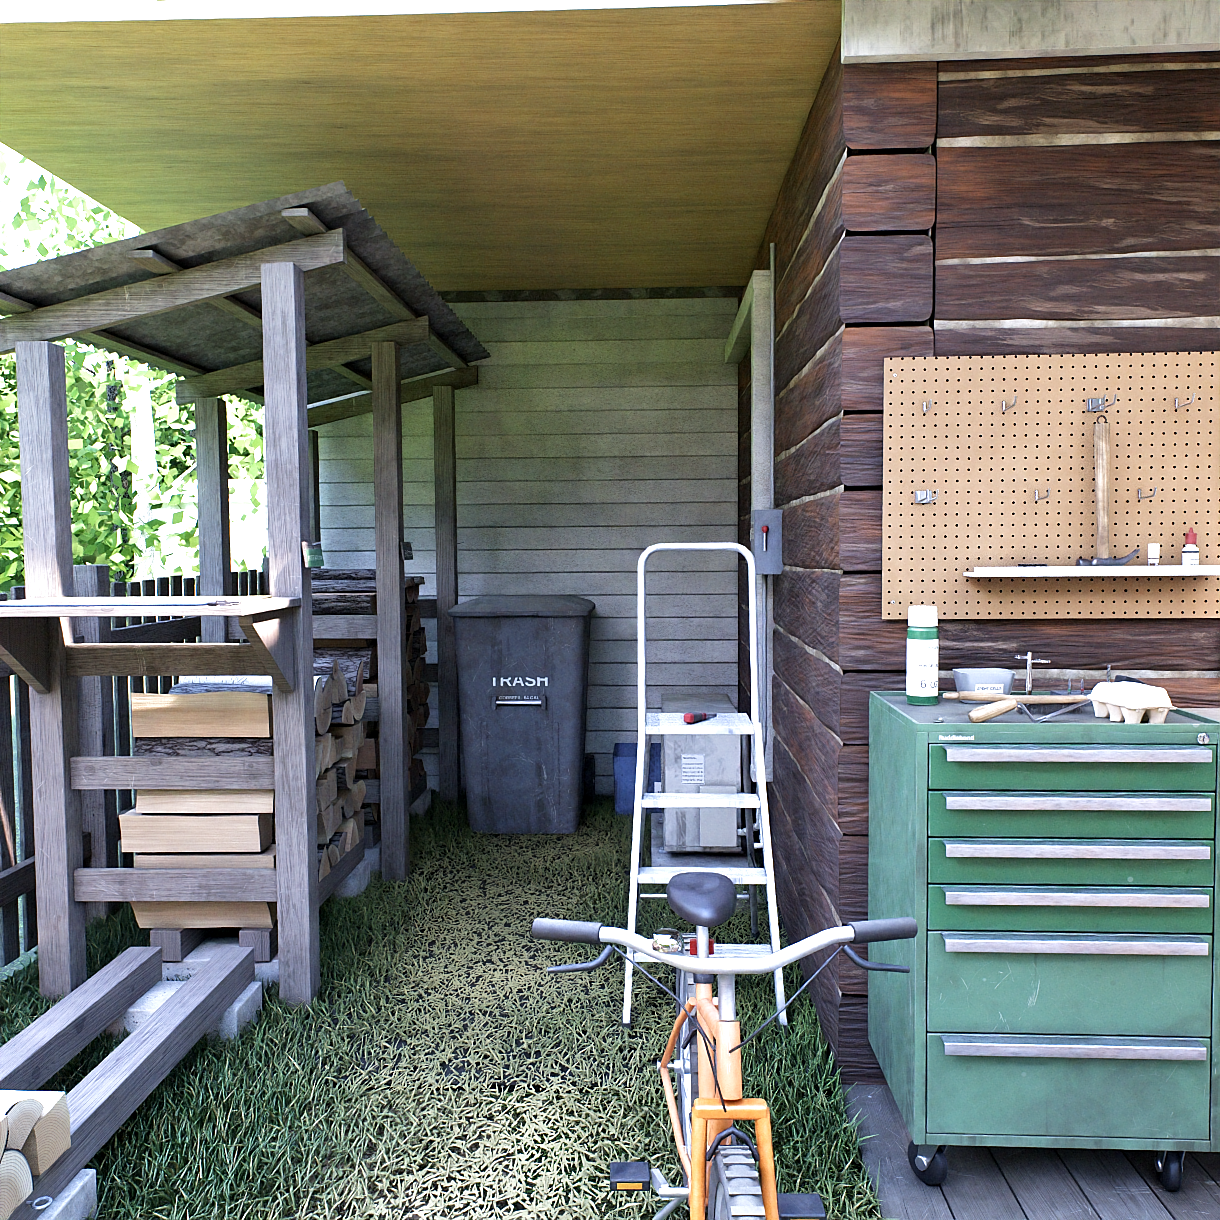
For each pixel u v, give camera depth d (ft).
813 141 9.801
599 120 10.549
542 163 11.725
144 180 12.217
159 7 8.497
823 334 9.262
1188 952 6.857
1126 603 8.362
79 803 10.438
